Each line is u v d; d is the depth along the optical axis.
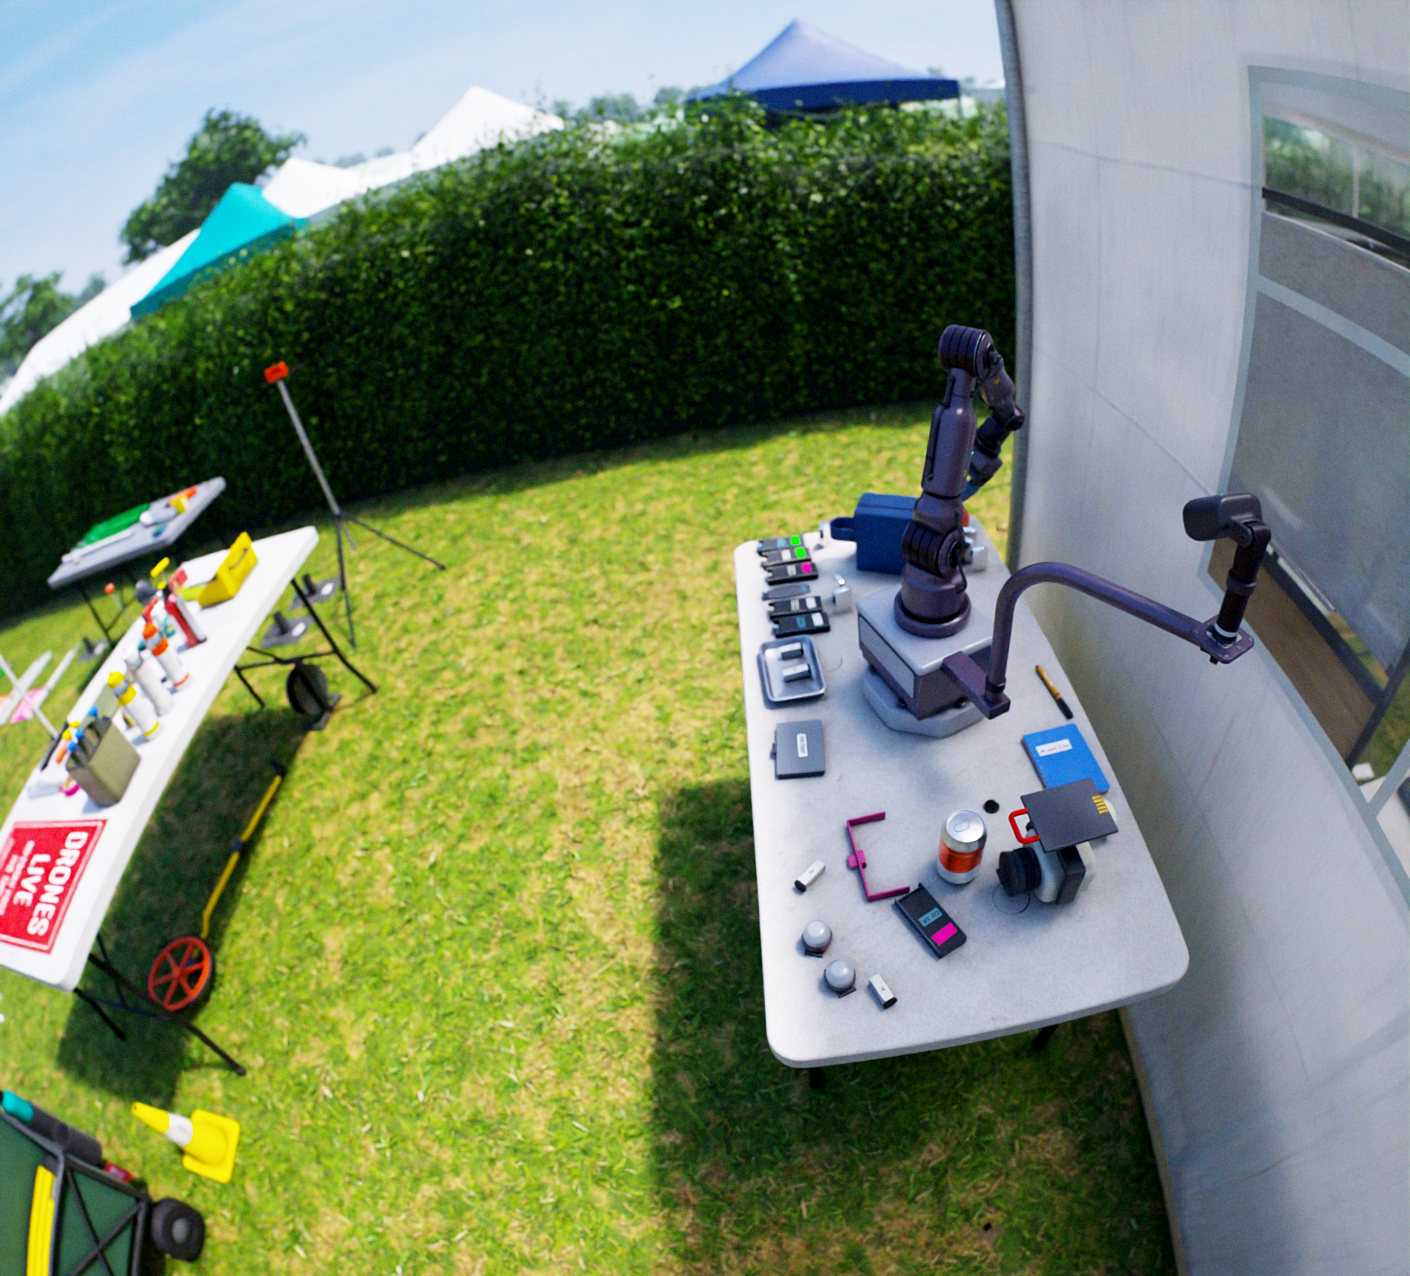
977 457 1.233
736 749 2.235
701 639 2.671
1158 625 0.706
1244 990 0.836
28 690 3.509
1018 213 1.267
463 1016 1.651
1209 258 0.733
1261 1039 0.765
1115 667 1.326
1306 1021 0.659
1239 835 0.888
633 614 2.860
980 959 0.878
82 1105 1.350
